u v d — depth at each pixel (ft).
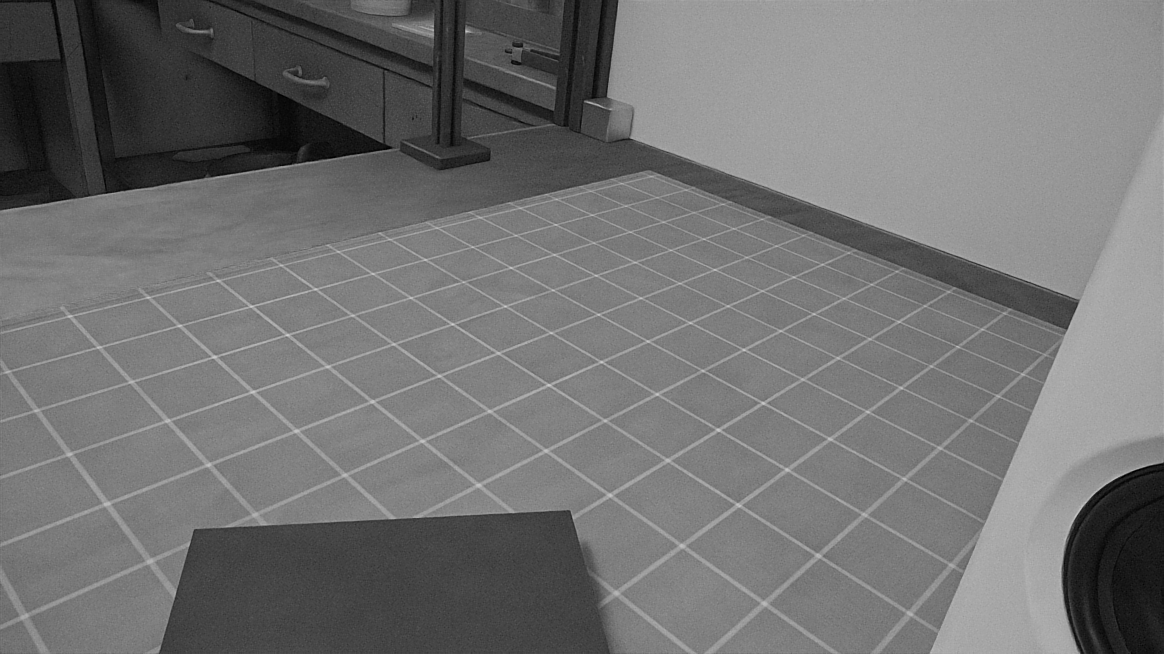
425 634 0.915
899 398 1.587
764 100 2.569
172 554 1.056
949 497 1.333
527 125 3.927
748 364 1.639
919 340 1.812
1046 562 0.844
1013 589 0.869
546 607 0.967
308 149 6.671
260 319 1.590
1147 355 0.721
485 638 0.919
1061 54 1.992
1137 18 1.872
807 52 2.431
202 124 9.165
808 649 1.032
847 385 1.609
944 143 2.234
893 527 1.253
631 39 2.855
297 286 1.722
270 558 0.987
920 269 2.181
